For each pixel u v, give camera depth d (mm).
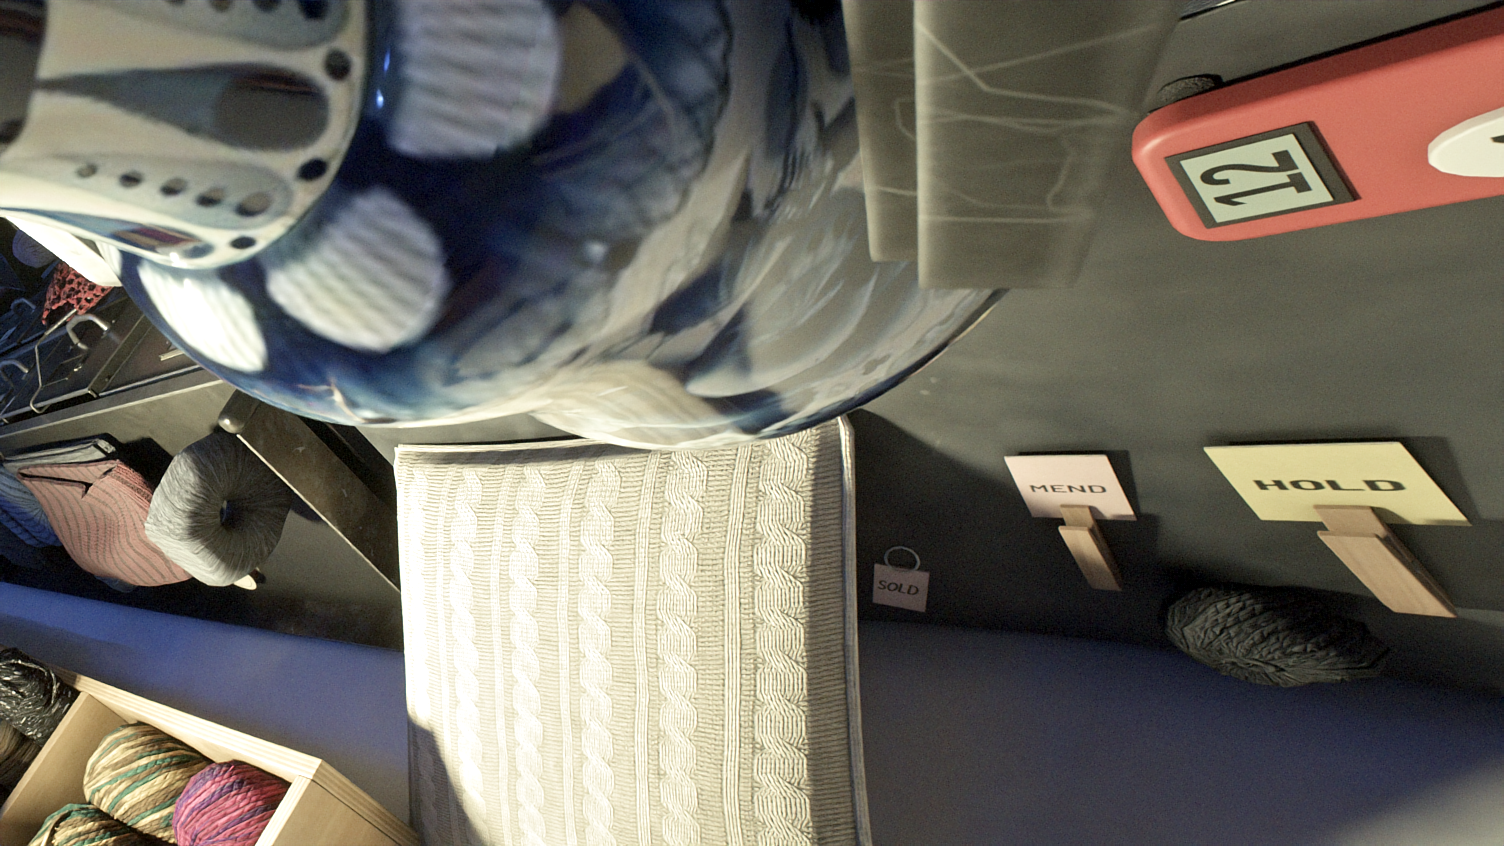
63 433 1202
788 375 59
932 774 475
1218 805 396
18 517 1515
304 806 653
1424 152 240
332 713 986
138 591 1562
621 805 508
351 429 858
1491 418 296
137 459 1118
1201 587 389
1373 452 313
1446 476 314
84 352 1264
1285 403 317
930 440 420
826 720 430
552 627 563
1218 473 349
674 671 485
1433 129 236
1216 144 254
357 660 1019
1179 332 315
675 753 480
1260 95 247
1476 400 293
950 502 441
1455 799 366
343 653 1048
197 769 884
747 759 447
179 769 880
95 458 1113
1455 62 226
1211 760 406
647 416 65
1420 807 369
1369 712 390
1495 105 229
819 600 436
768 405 64
